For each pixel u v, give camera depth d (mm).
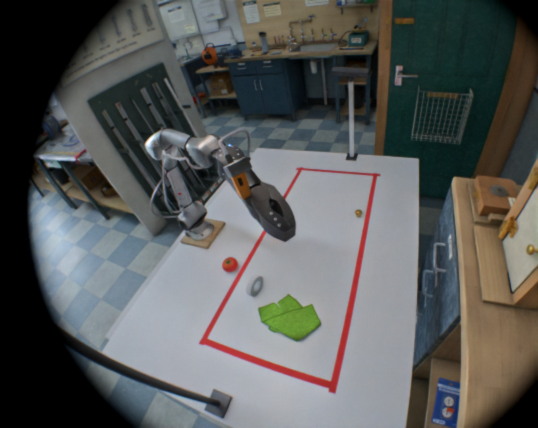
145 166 1907
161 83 1904
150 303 850
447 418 671
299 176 1298
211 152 593
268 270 903
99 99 1461
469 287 577
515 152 1500
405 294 777
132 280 1789
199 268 943
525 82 1262
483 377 434
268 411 586
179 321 791
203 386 640
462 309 562
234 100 4185
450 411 680
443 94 1513
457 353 735
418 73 1447
